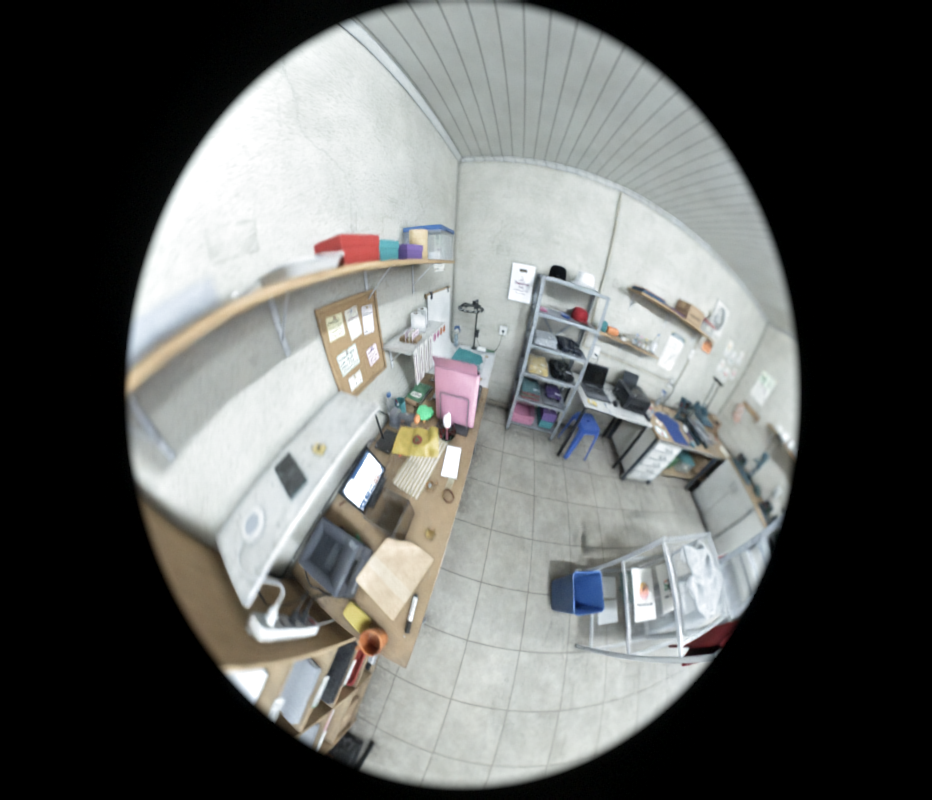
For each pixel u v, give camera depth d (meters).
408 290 1.032
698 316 0.765
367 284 0.684
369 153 0.390
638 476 1.426
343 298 0.578
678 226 0.612
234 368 0.236
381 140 0.397
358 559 0.449
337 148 0.272
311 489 0.351
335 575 0.360
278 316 0.341
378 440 0.963
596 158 0.587
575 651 0.523
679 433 1.139
